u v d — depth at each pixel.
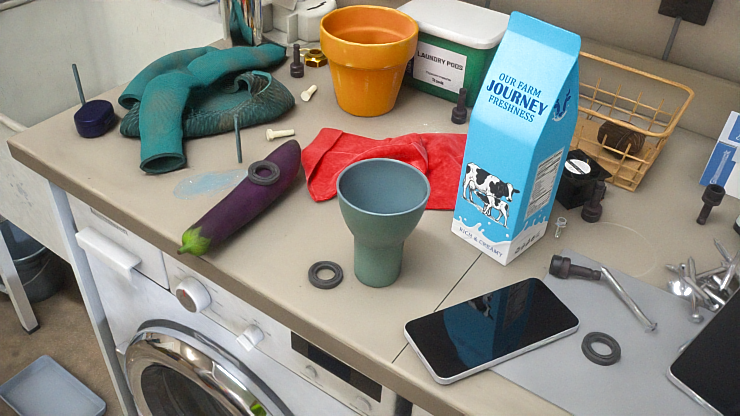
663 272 0.716
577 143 0.839
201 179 0.811
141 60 1.528
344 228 0.751
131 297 1.011
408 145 0.815
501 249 0.703
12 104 1.449
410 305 0.660
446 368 0.586
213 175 0.819
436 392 0.580
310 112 0.954
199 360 0.897
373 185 0.668
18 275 1.729
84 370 1.647
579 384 0.589
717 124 0.934
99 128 0.869
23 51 1.429
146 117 0.846
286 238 0.732
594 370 0.602
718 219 0.797
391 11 0.948
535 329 0.626
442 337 0.616
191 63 0.962
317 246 0.724
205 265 0.708
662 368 0.607
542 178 0.663
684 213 0.803
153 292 0.949
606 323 0.649
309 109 0.960
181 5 1.382
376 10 0.955
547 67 0.597
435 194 0.802
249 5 1.042
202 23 1.346
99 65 1.607
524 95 0.612
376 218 0.589
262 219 0.756
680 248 0.750
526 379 0.591
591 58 0.927
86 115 0.865
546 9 1.044
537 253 0.732
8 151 1.062
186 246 0.669
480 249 0.728
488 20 0.956
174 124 0.843
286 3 1.113
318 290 0.671
